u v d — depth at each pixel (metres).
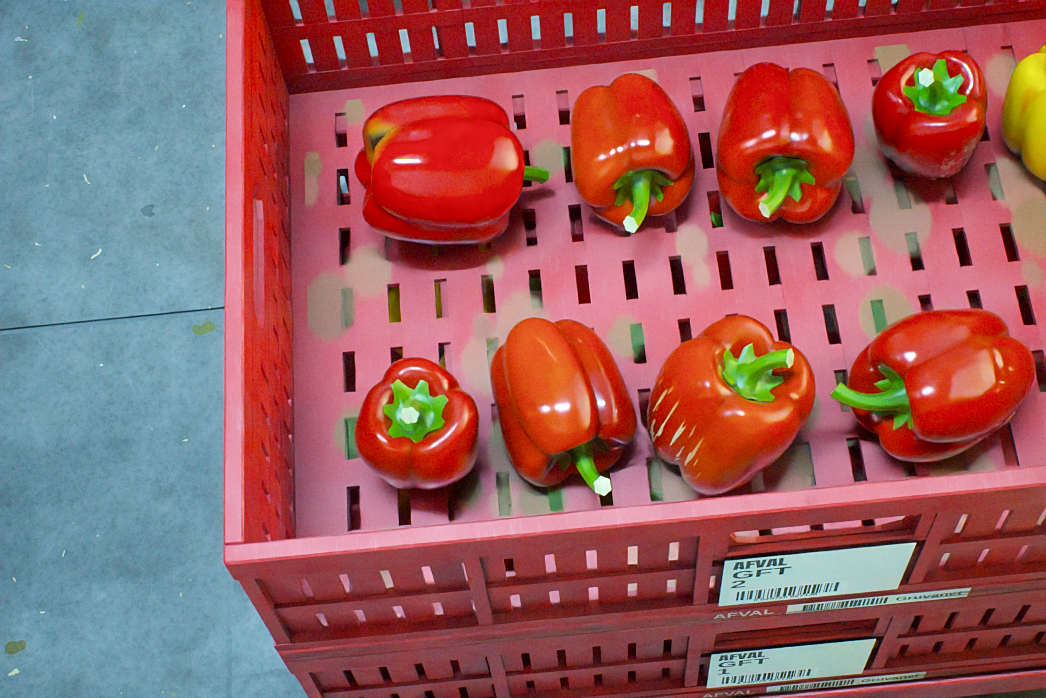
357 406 1.014
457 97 1.016
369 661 0.960
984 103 1.007
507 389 0.957
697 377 0.908
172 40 1.566
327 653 0.941
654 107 1.011
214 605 1.306
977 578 0.919
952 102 1.002
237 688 1.275
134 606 1.310
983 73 1.098
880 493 0.806
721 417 0.905
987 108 1.086
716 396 0.904
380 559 0.820
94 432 1.382
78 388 1.402
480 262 1.055
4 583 1.325
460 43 1.090
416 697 1.054
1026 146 1.027
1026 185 1.057
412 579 0.868
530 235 1.251
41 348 1.422
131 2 1.590
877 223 1.049
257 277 0.952
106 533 1.340
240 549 0.813
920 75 0.976
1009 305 1.019
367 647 0.937
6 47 1.574
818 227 1.052
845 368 1.006
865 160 1.071
